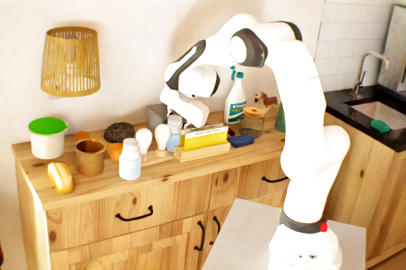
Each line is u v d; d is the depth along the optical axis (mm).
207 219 1939
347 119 2374
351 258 1417
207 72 1644
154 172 1726
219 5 2052
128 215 1699
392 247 2666
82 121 1922
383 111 2730
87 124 1941
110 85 1926
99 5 1753
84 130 1944
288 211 1344
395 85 2696
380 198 2283
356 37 2630
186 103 1794
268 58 1271
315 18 2403
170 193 1766
